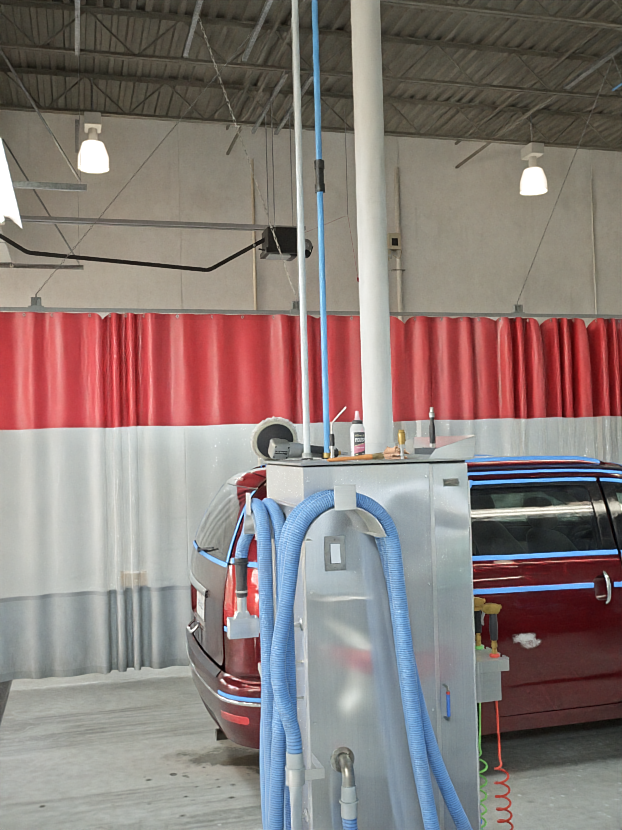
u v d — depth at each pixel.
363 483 2.993
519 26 8.902
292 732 2.728
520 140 11.096
